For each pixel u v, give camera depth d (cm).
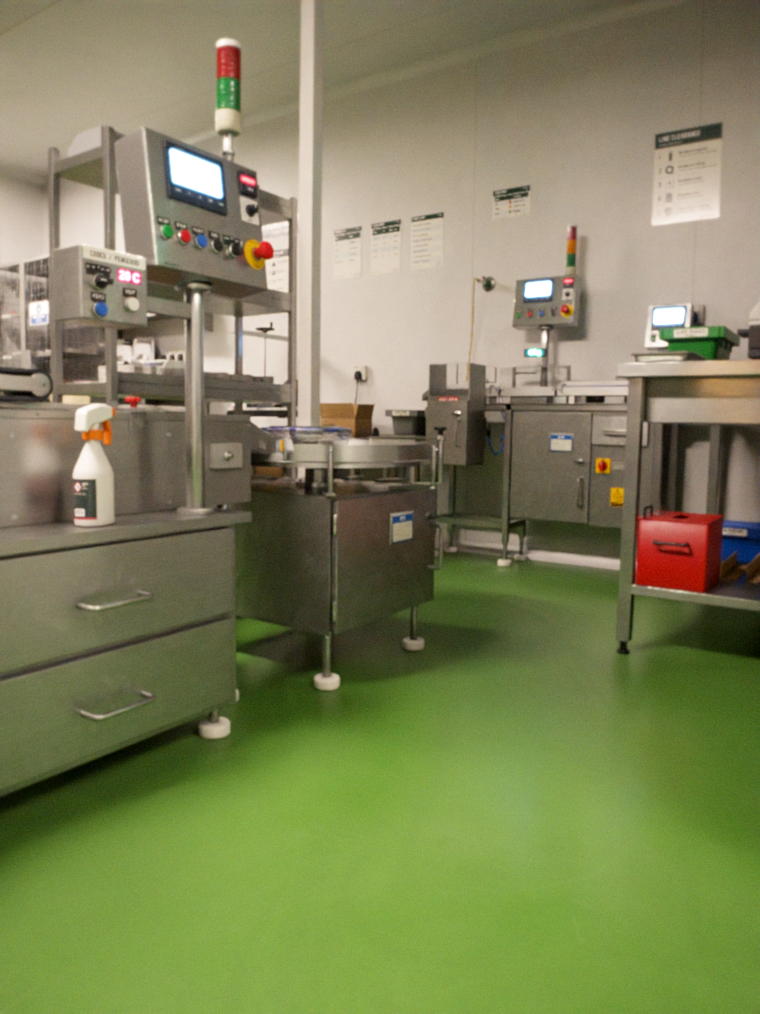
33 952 93.1
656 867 114.5
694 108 329.6
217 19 360.4
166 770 145.0
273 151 471.0
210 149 502.5
